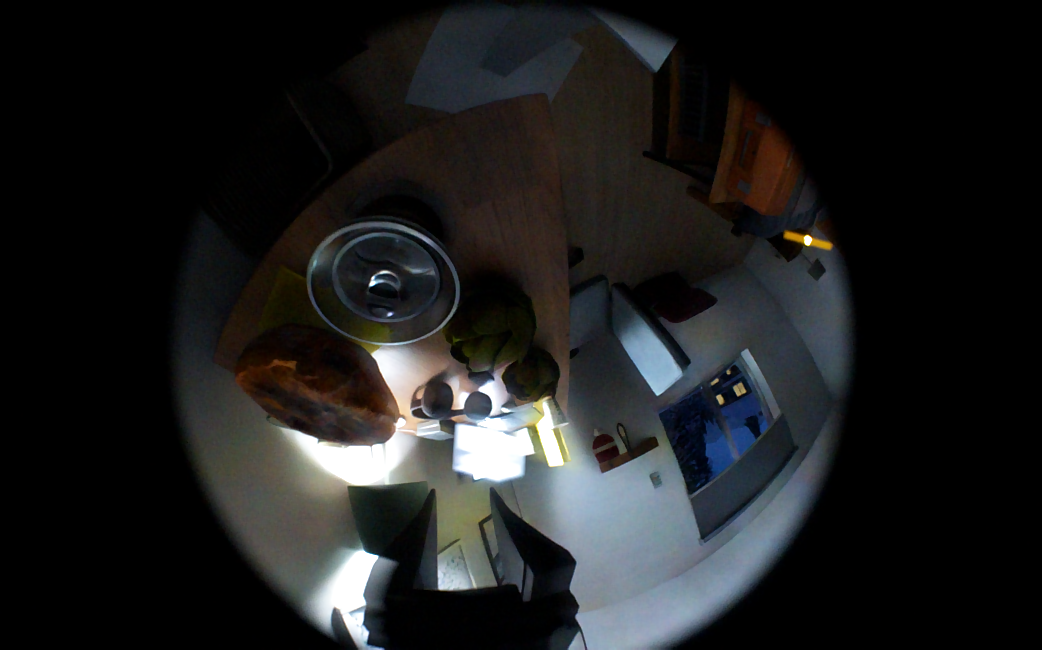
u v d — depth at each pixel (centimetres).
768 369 109.3
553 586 5.0
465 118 9.4
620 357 168.0
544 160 13.5
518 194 15.8
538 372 34.5
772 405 97.3
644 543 88.2
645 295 147.7
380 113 34.9
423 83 30.6
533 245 21.0
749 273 162.1
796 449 57.5
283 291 14.0
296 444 28.5
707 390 139.2
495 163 13.0
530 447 108.4
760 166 19.8
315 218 11.0
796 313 101.2
